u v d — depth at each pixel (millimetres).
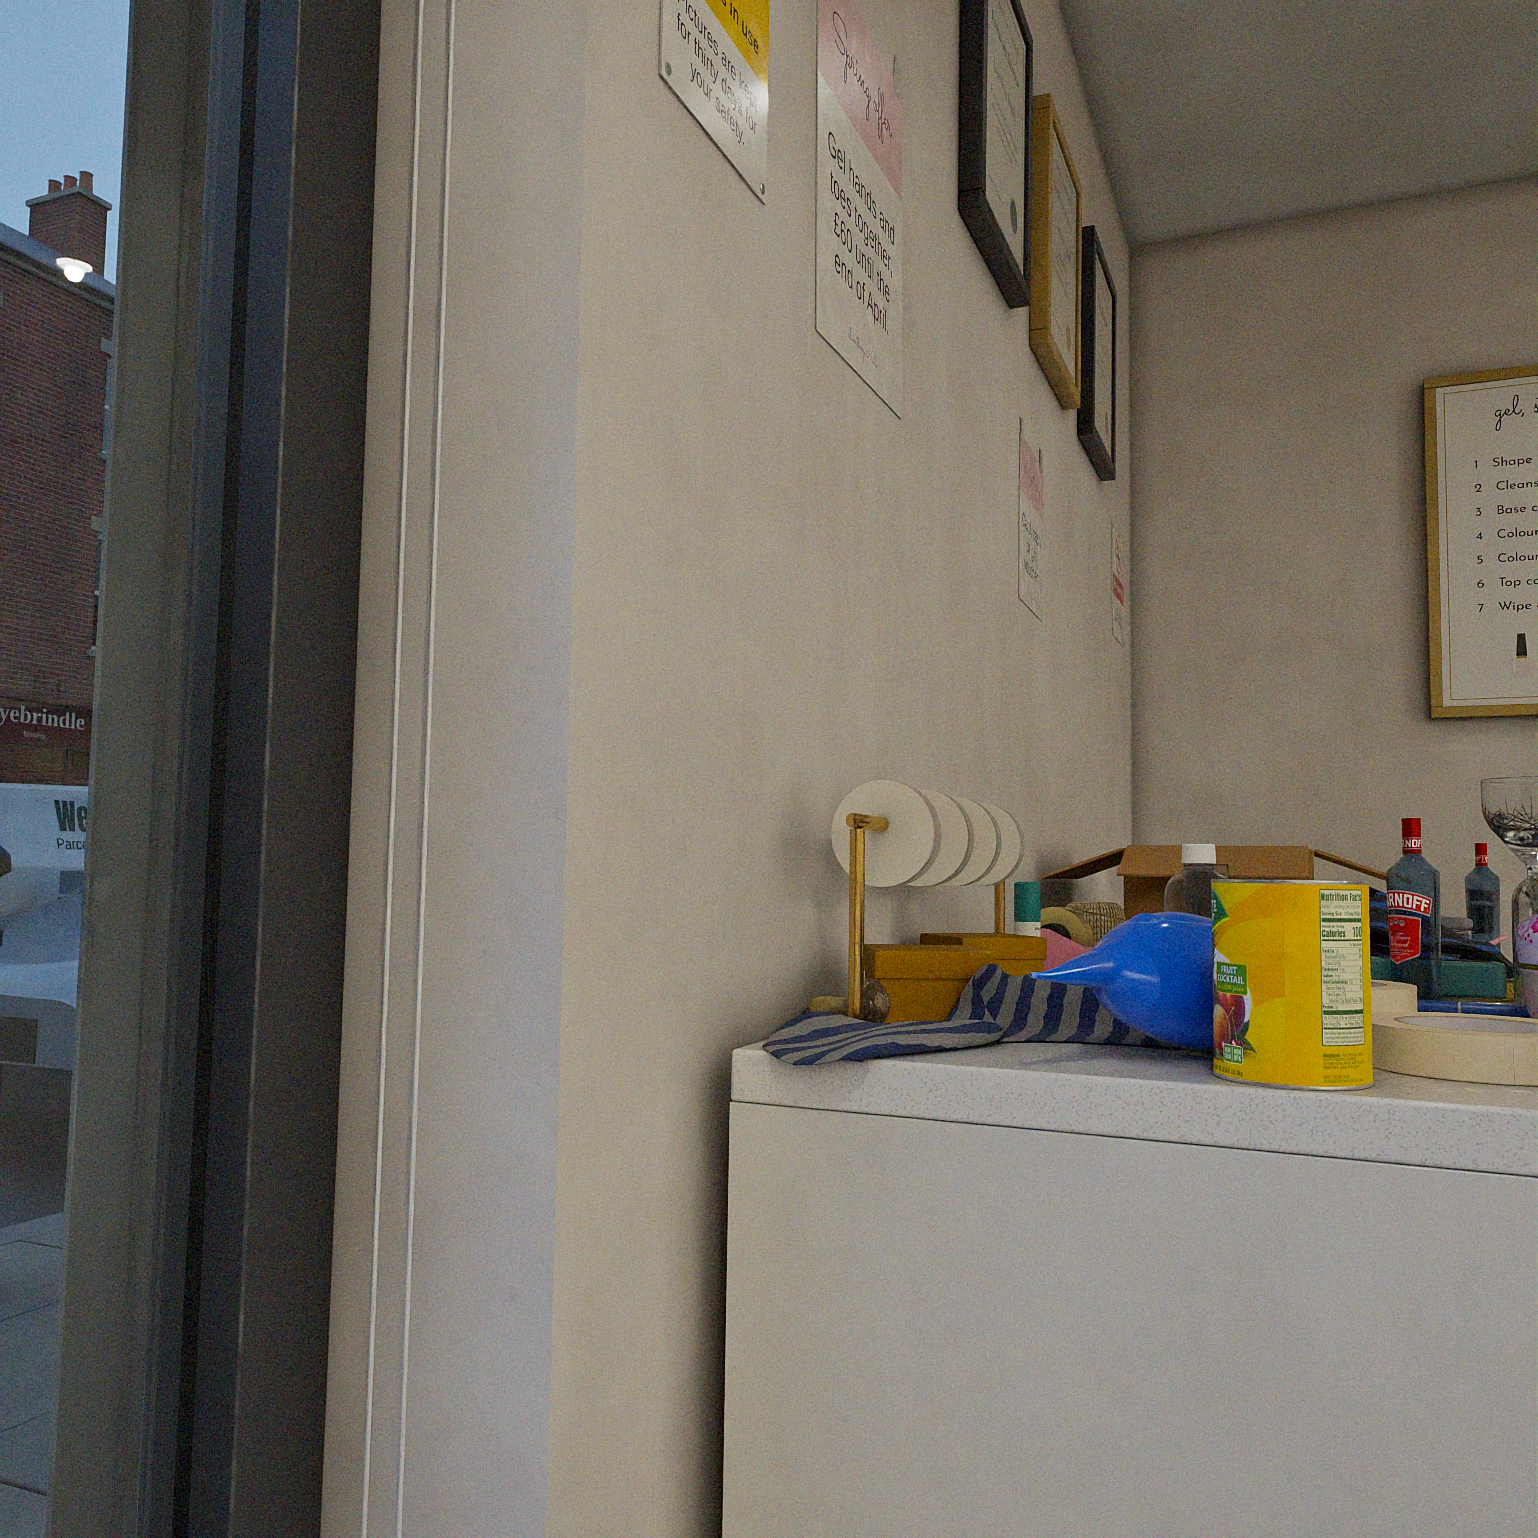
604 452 652
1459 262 2389
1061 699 1839
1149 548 2572
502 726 632
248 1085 601
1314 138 2240
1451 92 2107
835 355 976
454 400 658
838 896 963
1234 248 2551
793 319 896
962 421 1333
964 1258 672
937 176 1256
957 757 1294
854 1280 694
